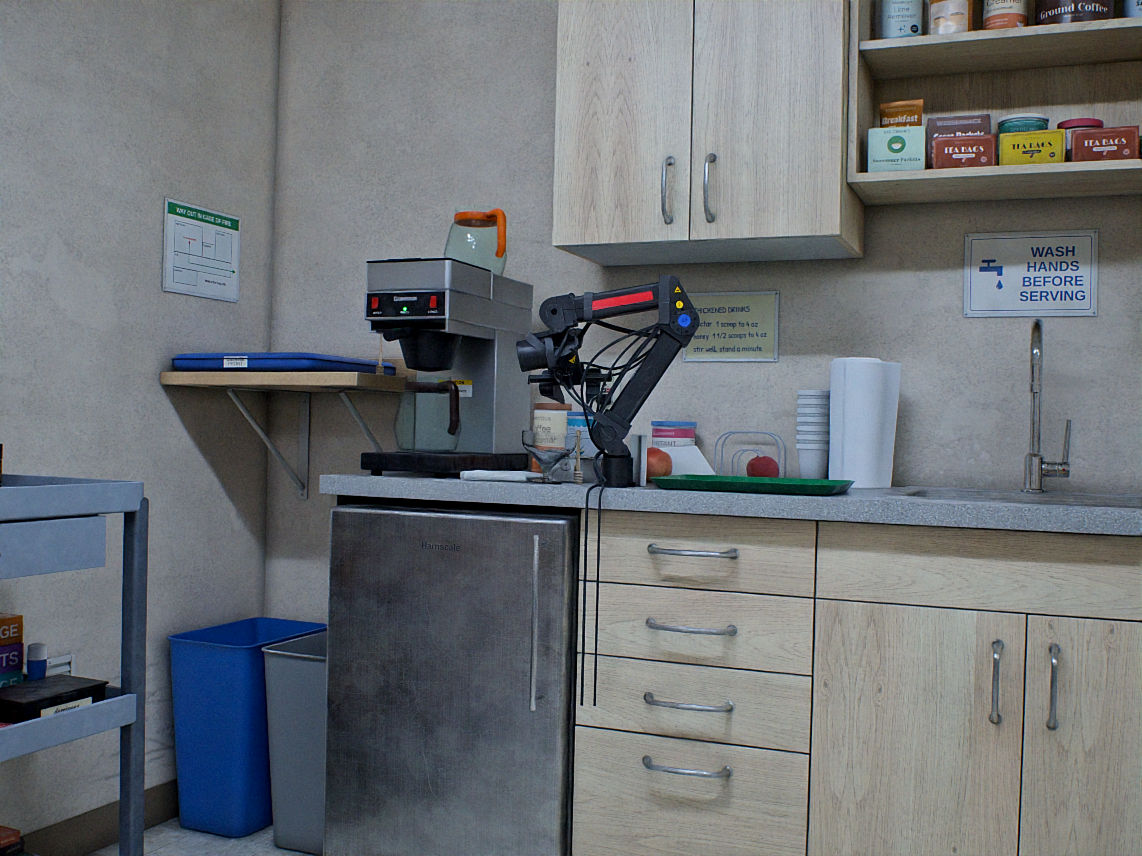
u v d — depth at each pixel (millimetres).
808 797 2134
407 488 2409
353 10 3201
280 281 3284
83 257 2643
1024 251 2523
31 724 1850
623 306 2271
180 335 2950
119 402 2760
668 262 2817
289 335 3270
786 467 2726
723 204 2459
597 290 2913
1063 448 2425
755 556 2167
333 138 3221
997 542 2003
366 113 3180
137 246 2801
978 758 2010
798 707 2133
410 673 2402
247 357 2789
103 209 2695
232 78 3108
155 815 2890
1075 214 2487
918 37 2376
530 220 2986
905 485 2621
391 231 3145
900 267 2630
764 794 2155
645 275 2865
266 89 3245
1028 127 2398
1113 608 1930
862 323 2661
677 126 2500
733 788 2178
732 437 2777
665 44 2512
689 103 2490
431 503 2582
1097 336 2468
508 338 2731
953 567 2031
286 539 3267
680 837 2217
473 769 2344
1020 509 1952
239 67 3134
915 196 2539
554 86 2964
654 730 2240
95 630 2702
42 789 2560
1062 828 1955
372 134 3172
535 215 2981
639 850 2249
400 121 3139
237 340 3159
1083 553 1949
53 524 1884
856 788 2090
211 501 3075
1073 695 1952
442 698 2373
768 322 2741
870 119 2590
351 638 2458
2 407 2444
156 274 2864
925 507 2012
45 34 2519
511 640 2314
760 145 2430
